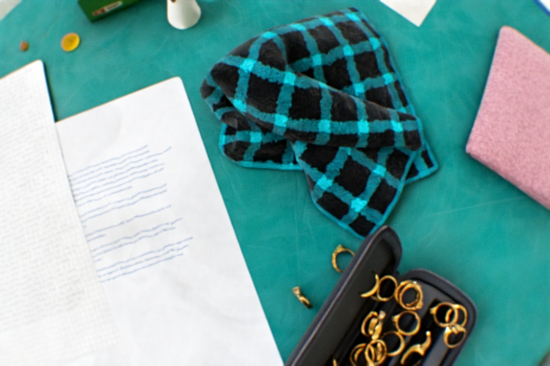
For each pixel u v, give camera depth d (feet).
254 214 1.264
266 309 1.223
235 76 1.127
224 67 1.136
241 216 1.262
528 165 1.234
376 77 1.298
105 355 1.175
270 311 1.223
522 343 1.224
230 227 1.254
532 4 1.418
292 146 1.233
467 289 1.246
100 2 1.269
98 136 1.284
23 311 1.184
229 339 1.205
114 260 1.218
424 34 1.372
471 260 1.259
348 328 1.104
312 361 1.010
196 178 1.274
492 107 1.265
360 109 1.199
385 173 1.236
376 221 1.232
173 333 1.193
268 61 1.106
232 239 1.249
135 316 1.195
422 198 1.284
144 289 1.210
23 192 1.236
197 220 1.255
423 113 1.327
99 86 1.314
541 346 1.224
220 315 1.215
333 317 0.991
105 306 1.195
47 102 1.288
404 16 1.379
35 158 1.256
